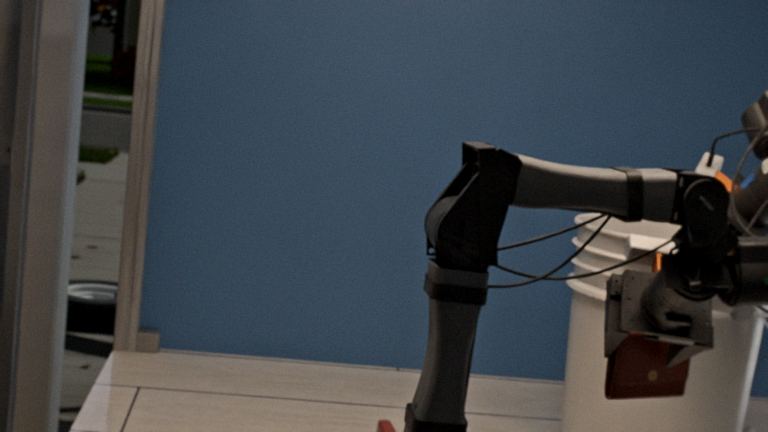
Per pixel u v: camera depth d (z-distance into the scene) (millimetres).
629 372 1415
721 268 1249
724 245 1232
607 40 2181
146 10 2056
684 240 1262
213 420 1804
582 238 1736
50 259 2358
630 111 2204
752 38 2206
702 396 1656
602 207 1214
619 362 1408
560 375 2266
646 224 1900
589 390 1713
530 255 2226
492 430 1909
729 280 1244
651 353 1420
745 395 1711
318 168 2164
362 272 2200
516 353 2251
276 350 2206
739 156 2237
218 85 2125
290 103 2142
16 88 2303
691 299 1243
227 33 2114
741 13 2198
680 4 2184
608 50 2184
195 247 2163
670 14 2185
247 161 2150
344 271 2196
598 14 2172
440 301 1203
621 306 1333
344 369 2180
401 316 2219
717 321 1637
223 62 2120
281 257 2181
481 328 2237
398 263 2204
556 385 2233
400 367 2233
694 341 1327
